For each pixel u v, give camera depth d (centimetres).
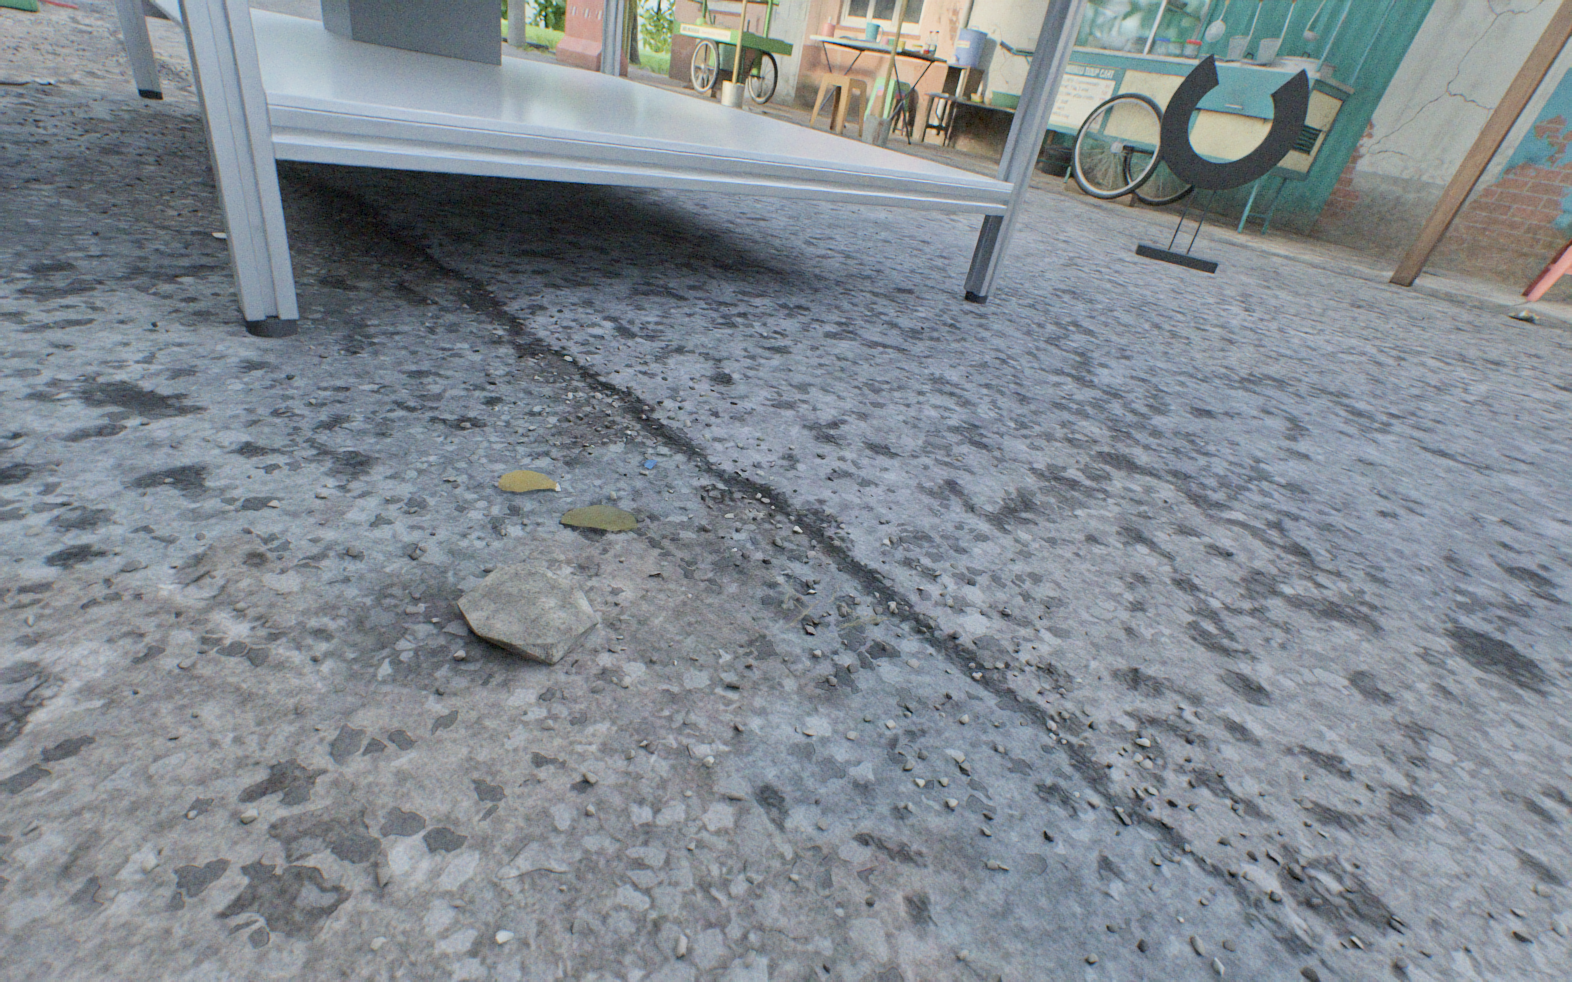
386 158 75.2
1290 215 580.0
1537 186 472.5
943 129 784.8
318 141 72.0
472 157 80.4
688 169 97.6
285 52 102.3
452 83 109.2
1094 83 505.6
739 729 42.2
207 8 62.4
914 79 818.2
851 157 122.7
